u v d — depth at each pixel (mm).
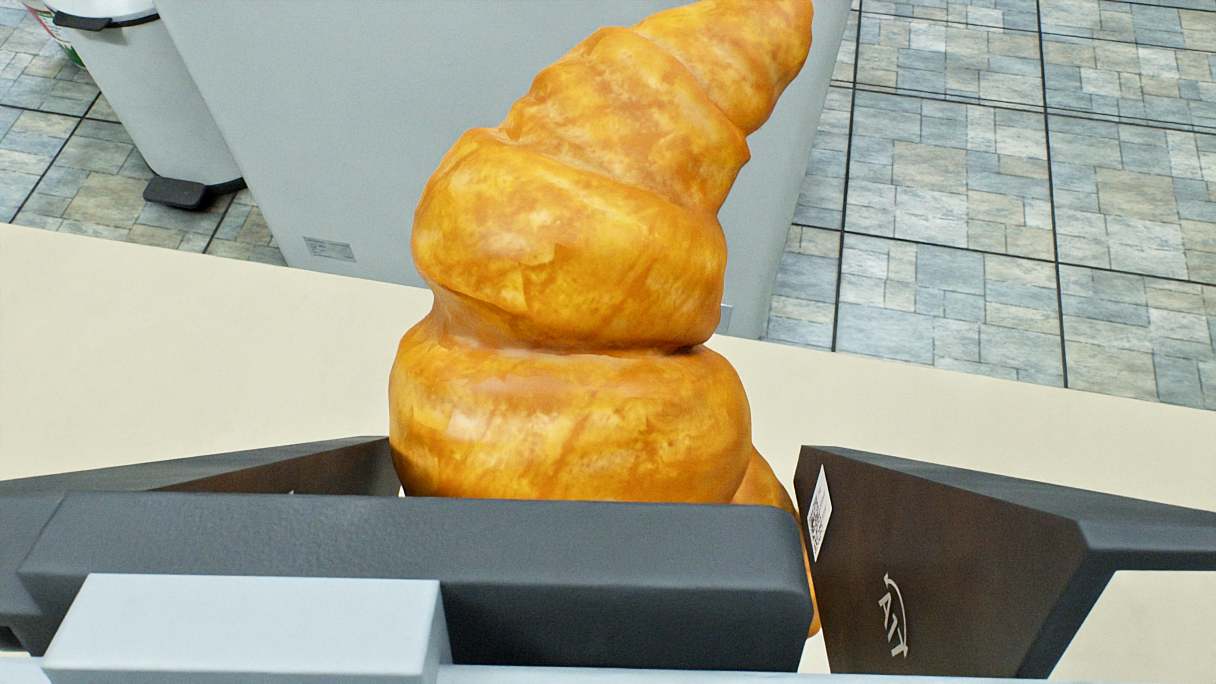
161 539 60
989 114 1582
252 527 61
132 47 1234
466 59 929
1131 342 1337
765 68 140
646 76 136
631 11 839
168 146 1396
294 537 60
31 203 1488
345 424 454
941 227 1452
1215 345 1334
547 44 891
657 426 135
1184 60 1648
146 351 477
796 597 58
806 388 463
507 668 59
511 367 135
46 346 479
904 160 1528
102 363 474
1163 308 1368
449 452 136
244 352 477
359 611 56
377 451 149
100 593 57
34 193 1500
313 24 930
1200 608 404
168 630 55
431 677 56
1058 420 453
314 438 450
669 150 136
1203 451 444
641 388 134
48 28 1567
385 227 1212
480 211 127
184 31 976
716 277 139
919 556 101
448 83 963
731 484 147
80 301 494
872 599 118
